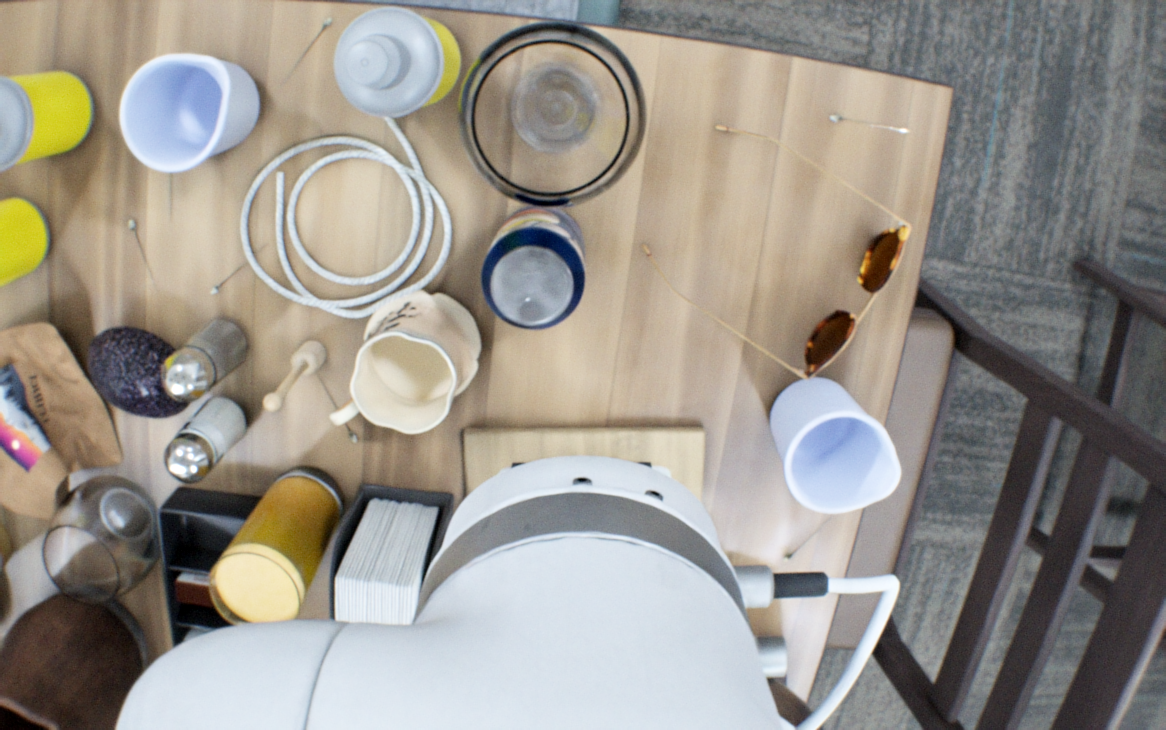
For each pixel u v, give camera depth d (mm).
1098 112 1337
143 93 569
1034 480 848
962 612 944
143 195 663
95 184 660
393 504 727
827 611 768
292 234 668
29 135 549
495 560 185
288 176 659
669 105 640
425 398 689
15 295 689
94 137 649
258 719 136
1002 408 1503
